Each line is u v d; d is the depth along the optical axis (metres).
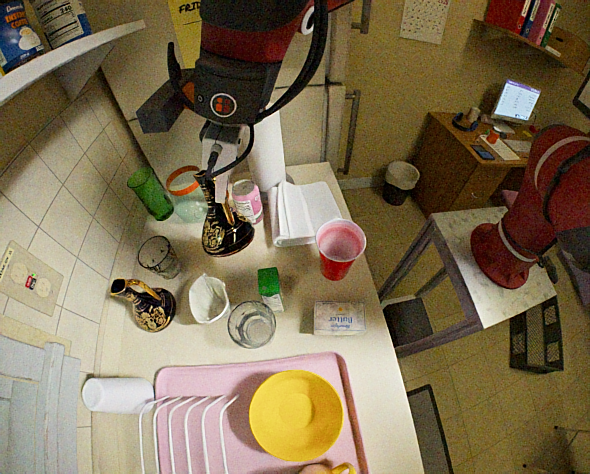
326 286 0.489
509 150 1.137
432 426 0.922
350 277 0.499
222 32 0.133
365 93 1.245
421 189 1.730
